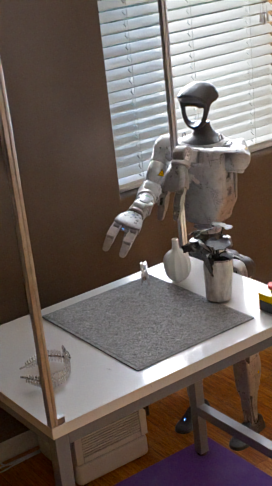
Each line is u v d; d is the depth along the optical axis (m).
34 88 3.120
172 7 3.430
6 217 3.180
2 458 3.408
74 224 3.349
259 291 2.734
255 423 3.435
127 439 3.253
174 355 2.412
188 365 2.358
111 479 3.239
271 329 2.515
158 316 2.634
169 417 3.574
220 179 3.042
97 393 2.269
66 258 3.366
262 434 3.403
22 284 3.285
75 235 3.363
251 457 3.276
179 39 3.490
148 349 2.450
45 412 2.139
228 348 2.432
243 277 2.843
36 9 3.054
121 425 3.224
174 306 2.686
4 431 3.400
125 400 2.256
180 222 3.003
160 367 2.359
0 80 1.849
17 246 3.234
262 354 3.972
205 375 2.418
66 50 3.155
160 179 3.124
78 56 3.187
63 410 2.211
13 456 3.435
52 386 2.110
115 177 3.402
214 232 3.172
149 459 3.327
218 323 2.553
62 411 2.207
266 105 3.865
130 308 2.705
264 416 3.514
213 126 3.697
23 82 3.091
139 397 2.281
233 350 2.445
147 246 3.570
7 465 3.366
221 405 3.618
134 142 3.524
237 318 2.570
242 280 2.823
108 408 2.229
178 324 2.572
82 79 3.218
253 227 3.872
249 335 2.475
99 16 3.287
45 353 2.075
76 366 2.412
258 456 3.278
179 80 3.555
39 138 3.178
